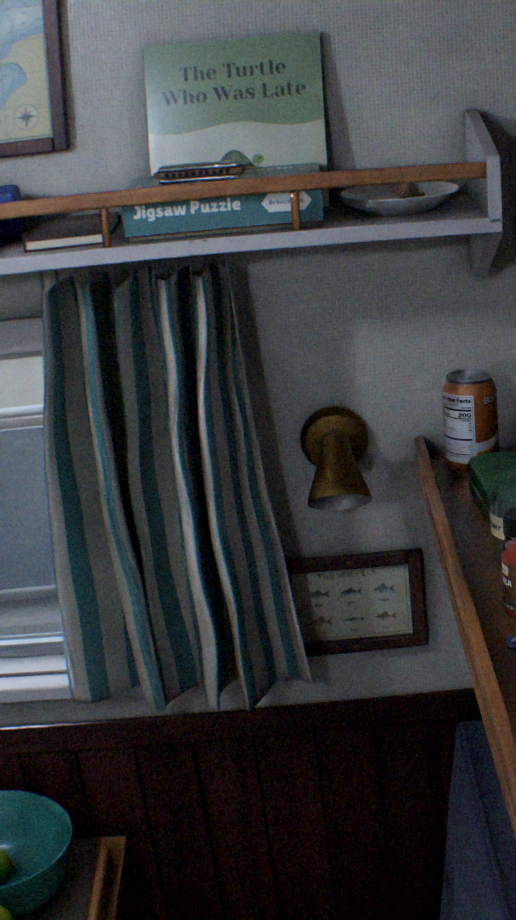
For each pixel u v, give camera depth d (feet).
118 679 5.601
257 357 5.482
